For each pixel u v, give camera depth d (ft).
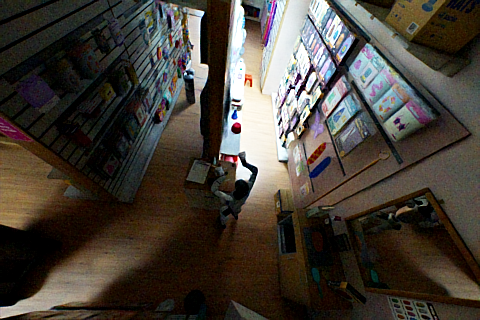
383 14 4.019
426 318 3.187
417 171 3.644
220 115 5.021
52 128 4.396
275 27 11.870
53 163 4.939
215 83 4.199
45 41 3.992
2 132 3.815
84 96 5.225
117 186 7.470
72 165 5.095
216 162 6.867
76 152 5.195
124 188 7.903
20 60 3.573
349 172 5.514
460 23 2.705
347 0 6.839
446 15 2.639
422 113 3.408
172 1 2.898
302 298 5.247
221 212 6.615
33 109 3.919
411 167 3.770
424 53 2.920
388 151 4.286
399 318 3.628
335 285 4.675
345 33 5.767
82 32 4.896
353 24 6.067
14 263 5.460
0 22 3.235
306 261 5.263
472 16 2.624
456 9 2.574
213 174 6.537
